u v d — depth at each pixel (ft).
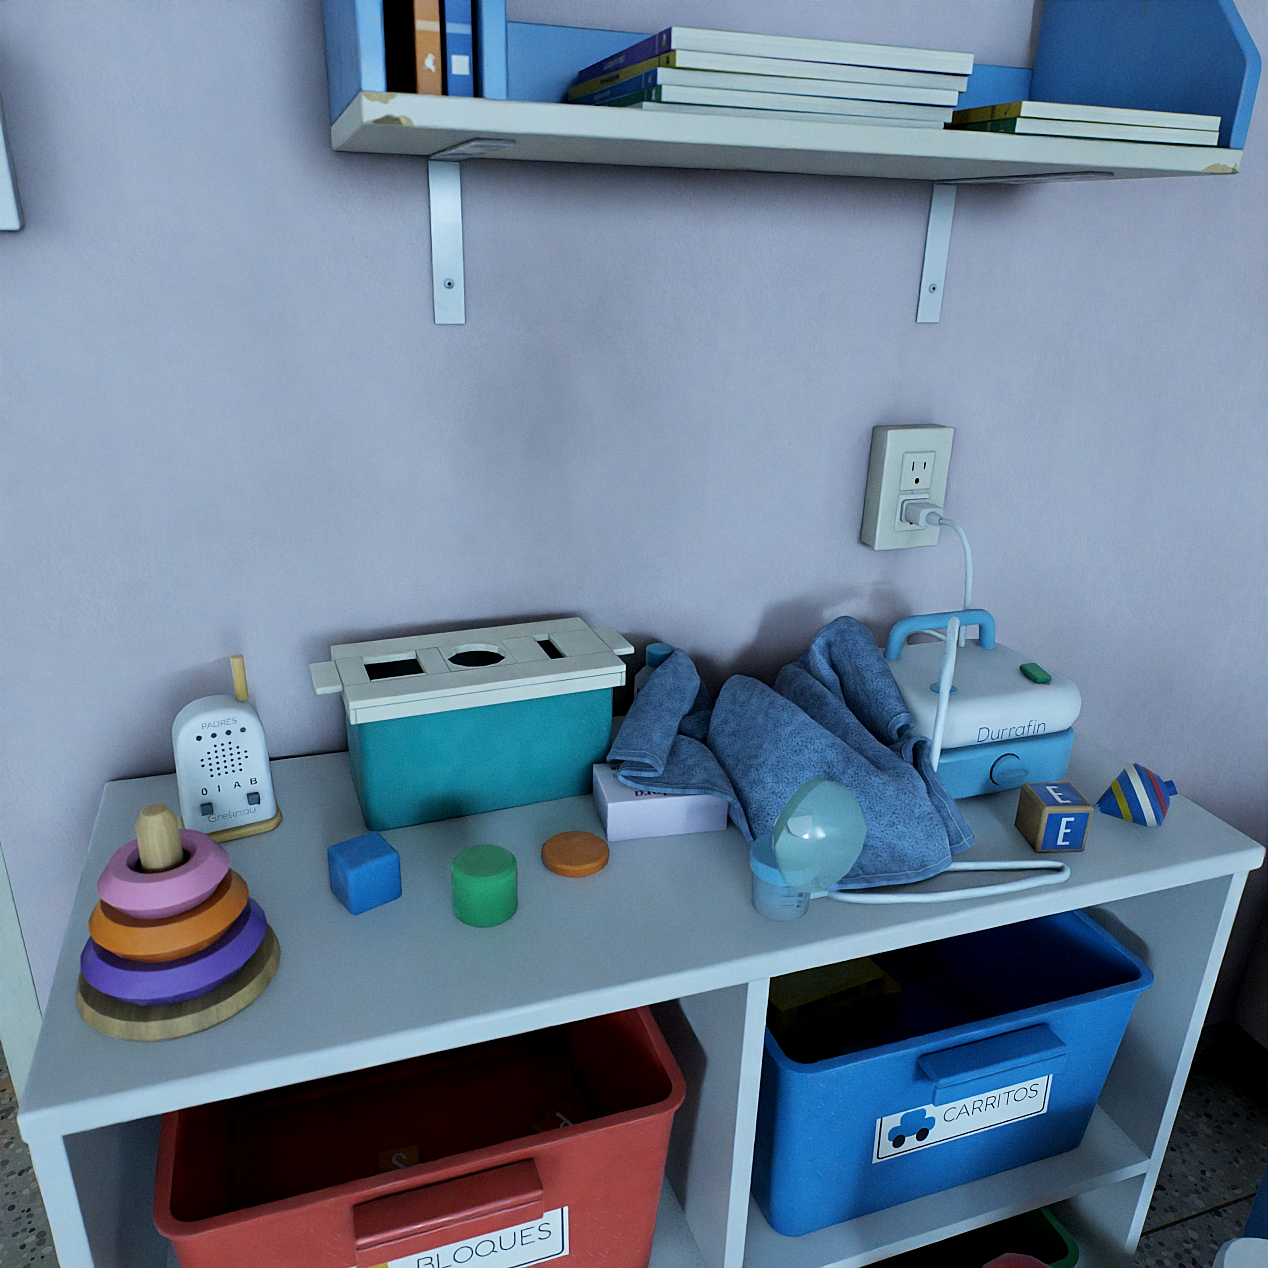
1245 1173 4.475
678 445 2.969
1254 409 3.640
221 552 2.659
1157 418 3.511
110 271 2.353
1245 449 3.695
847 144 2.023
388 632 2.886
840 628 2.882
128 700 2.718
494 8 1.738
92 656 2.648
